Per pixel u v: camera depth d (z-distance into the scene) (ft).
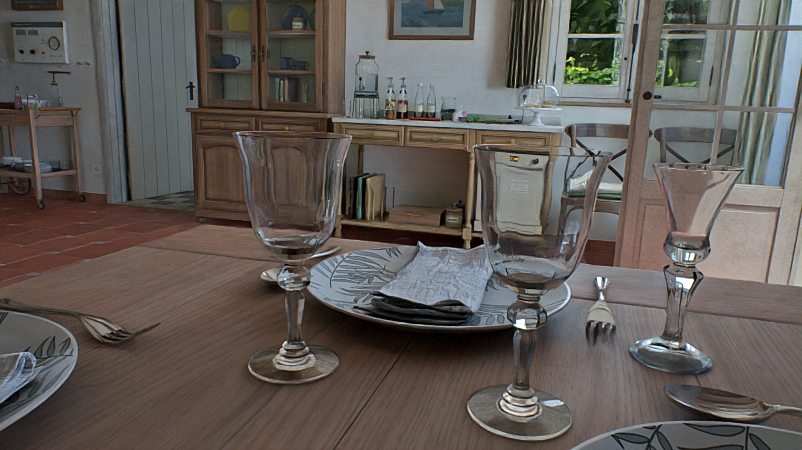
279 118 13.492
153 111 17.684
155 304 1.837
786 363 1.570
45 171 15.938
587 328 1.771
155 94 17.677
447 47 13.416
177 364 1.432
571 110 12.937
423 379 1.403
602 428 1.216
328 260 2.131
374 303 1.689
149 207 16.538
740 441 1.072
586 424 1.229
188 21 18.596
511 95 13.231
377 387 1.357
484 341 1.644
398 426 1.195
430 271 2.000
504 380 1.414
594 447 1.015
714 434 1.083
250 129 13.710
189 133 19.198
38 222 14.149
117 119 16.614
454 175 13.960
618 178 12.944
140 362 1.436
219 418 1.199
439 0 13.240
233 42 14.785
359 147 14.242
